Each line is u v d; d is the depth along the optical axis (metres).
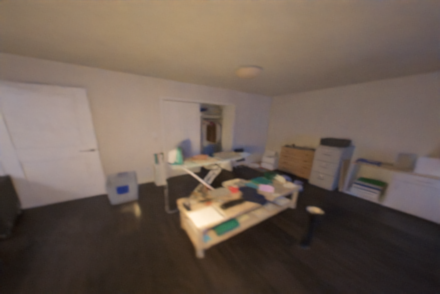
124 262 1.201
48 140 1.826
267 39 1.235
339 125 2.820
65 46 1.421
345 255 1.304
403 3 0.843
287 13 0.937
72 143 1.946
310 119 3.243
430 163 1.780
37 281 1.049
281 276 1.115
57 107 1.791
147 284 1.043
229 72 2.080
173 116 2.756
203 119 3.518
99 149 2.250
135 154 2.537
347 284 1.068
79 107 1.888
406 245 1.425
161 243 1.393
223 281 1.072
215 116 3.732
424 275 1.143
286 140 3.791
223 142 3.501
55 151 1.881
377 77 2.175
